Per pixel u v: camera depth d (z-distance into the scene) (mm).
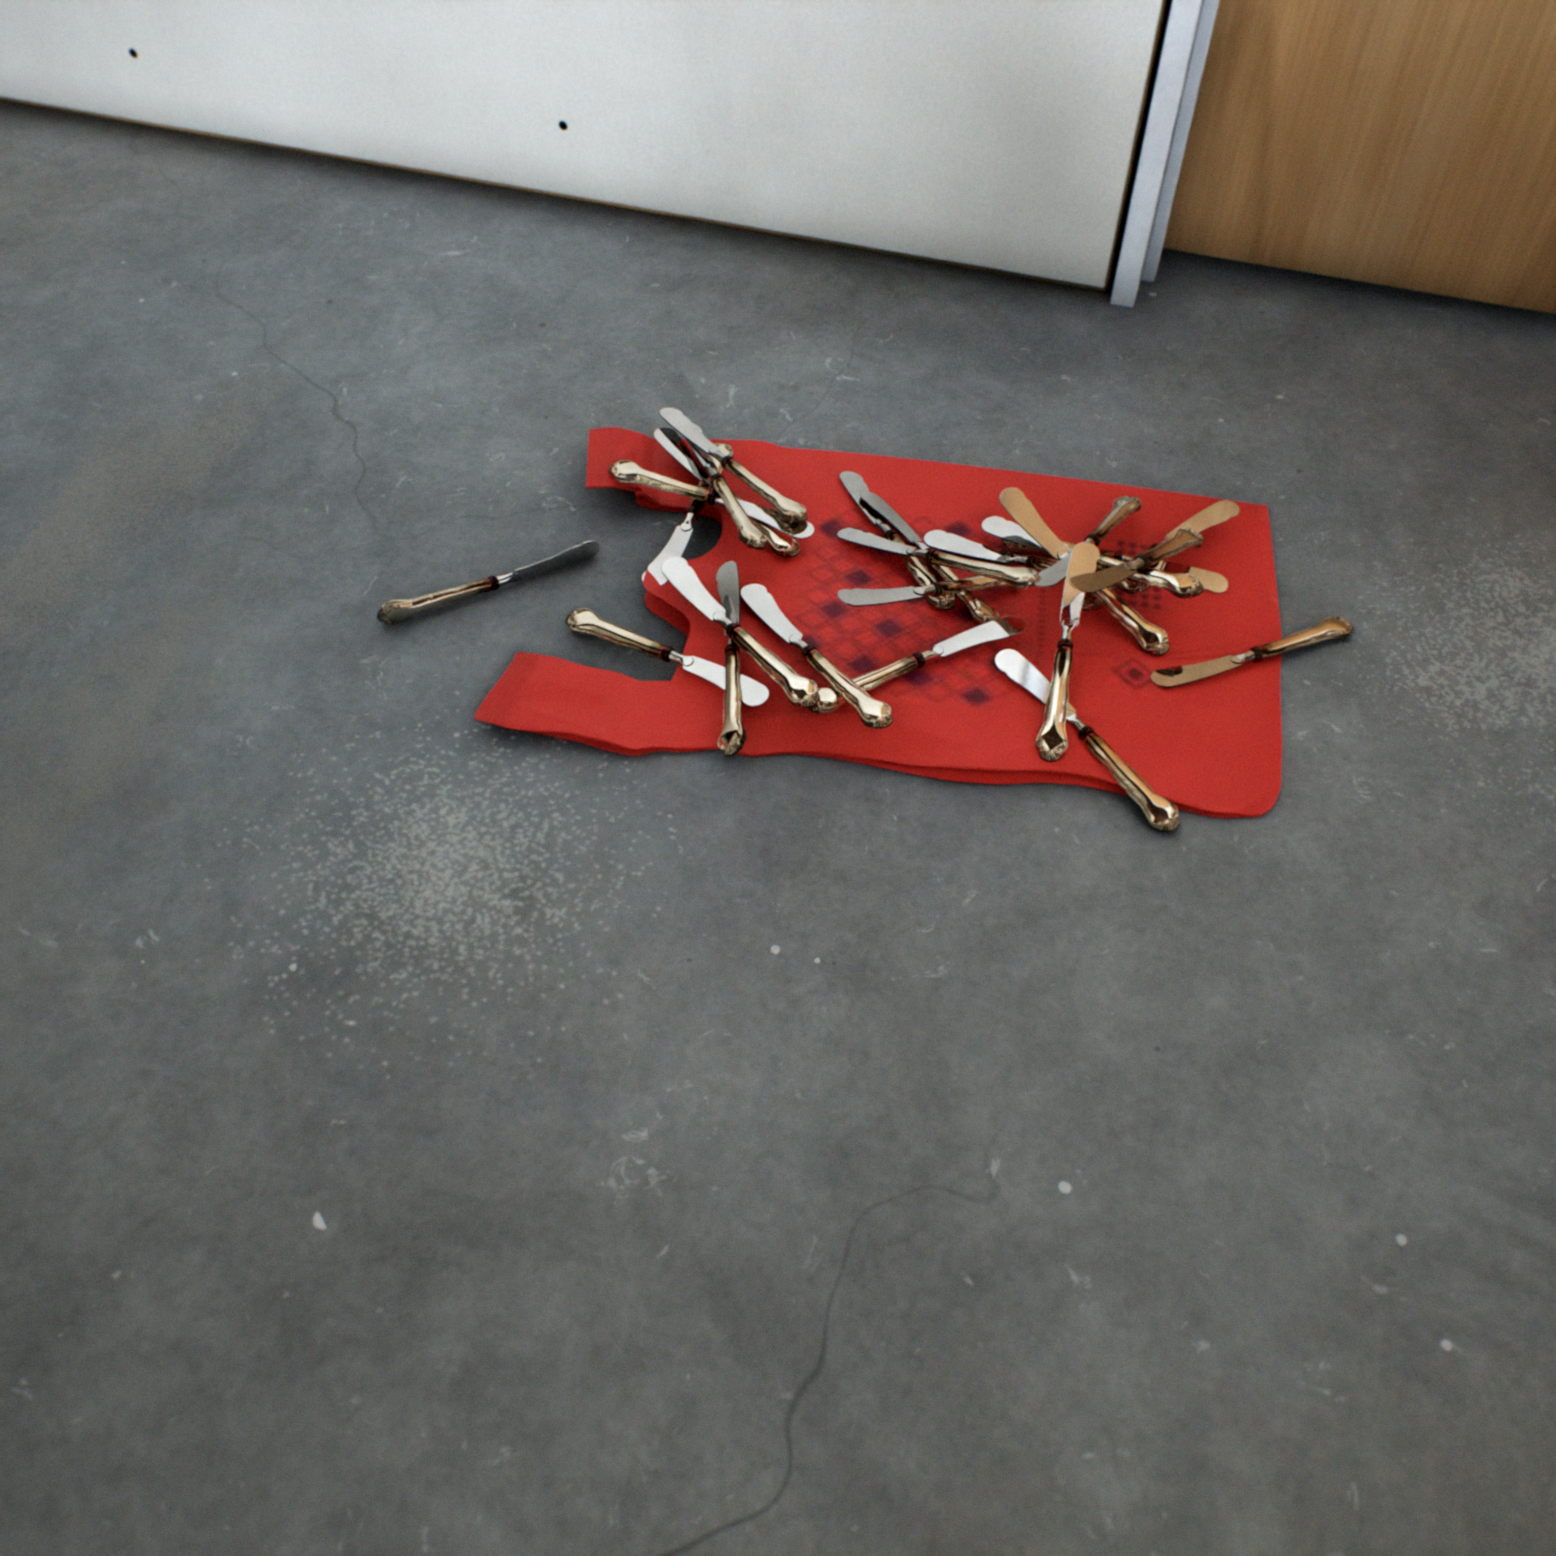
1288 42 1069
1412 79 1063
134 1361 643
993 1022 757
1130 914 801
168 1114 719
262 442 1057
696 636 909
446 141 1254
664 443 1015
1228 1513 609
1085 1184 701
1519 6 1009
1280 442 1069
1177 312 1175
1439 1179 704
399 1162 704
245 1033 748
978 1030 754
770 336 1148
